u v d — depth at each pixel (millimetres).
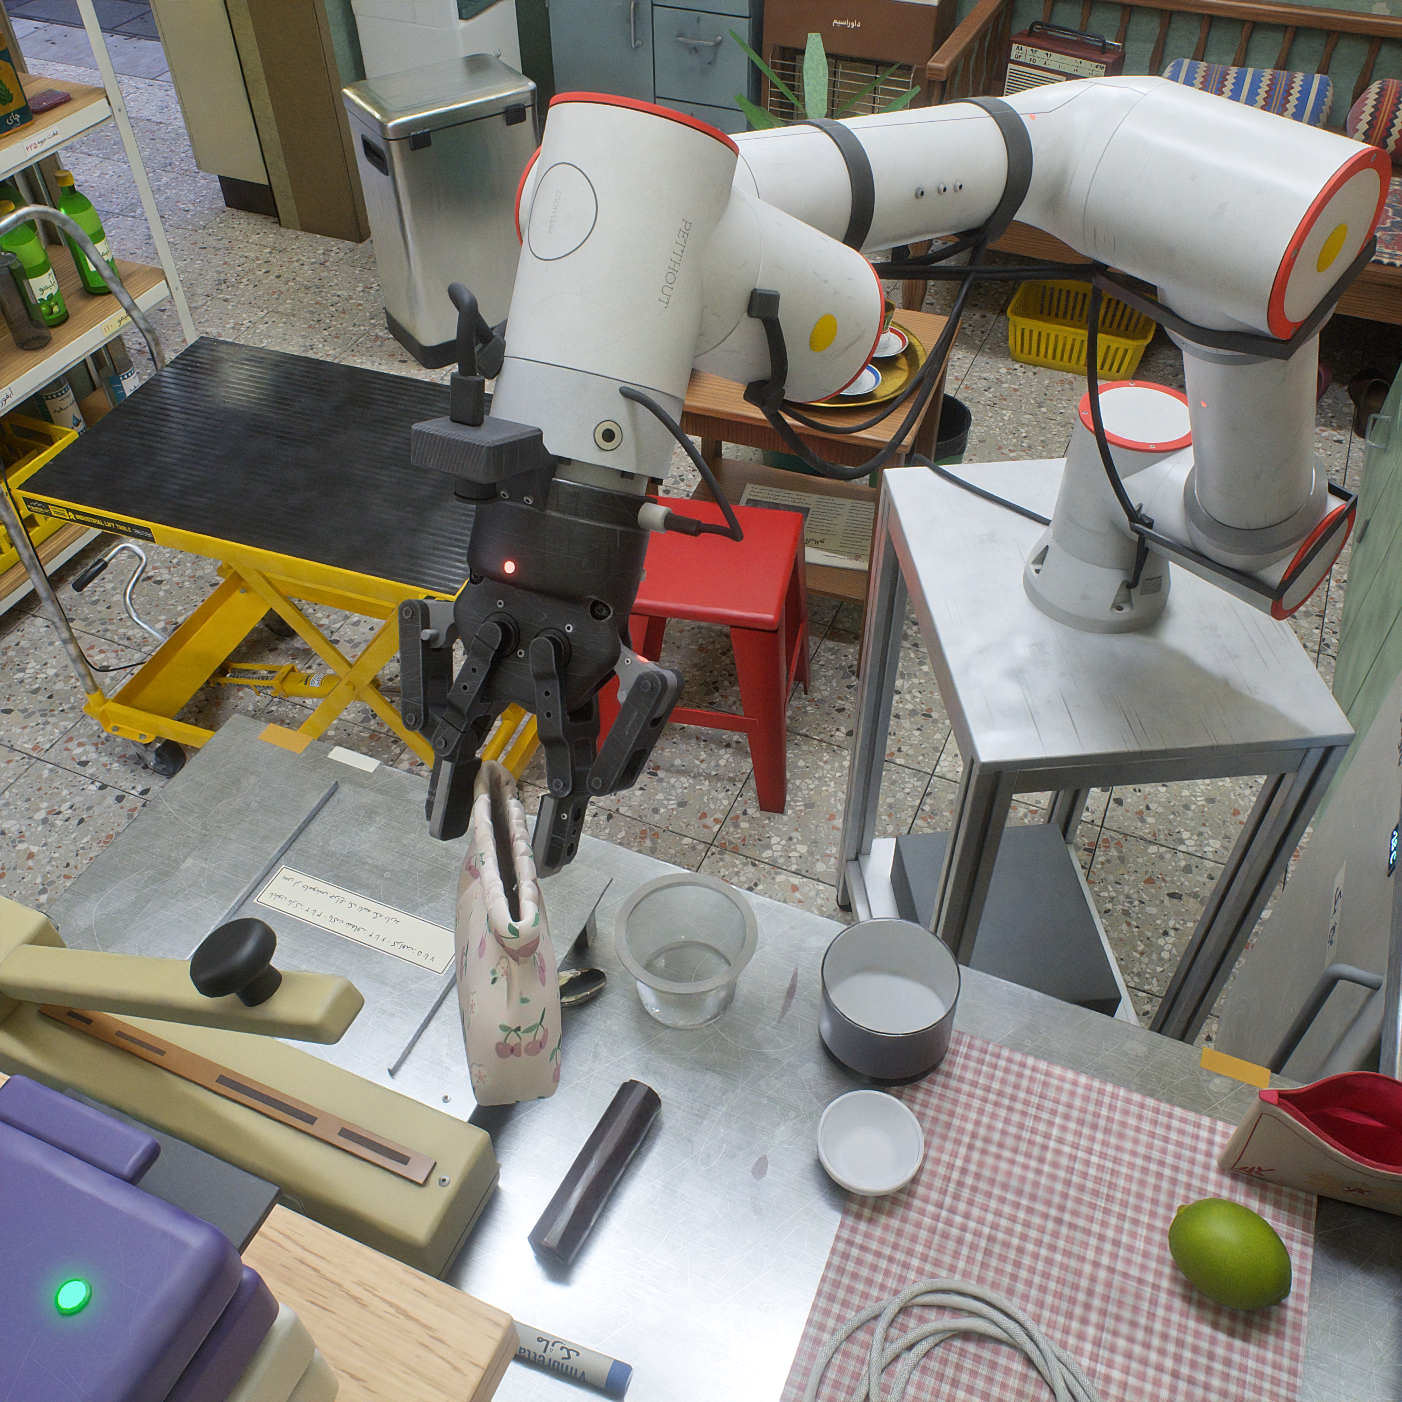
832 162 707
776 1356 780
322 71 3394
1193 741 1209
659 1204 845
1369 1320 792
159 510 1807
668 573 2038
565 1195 818
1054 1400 760
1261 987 1642
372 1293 419
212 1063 833
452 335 3222
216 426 1953
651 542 2093
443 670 592
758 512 2146
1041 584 1327
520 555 522
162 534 1794
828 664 2496
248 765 1117
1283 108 3057
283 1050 844
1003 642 1306
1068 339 3144
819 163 701
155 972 749
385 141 2855
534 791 2277
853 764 1867
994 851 1294
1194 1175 854
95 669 2254
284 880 948
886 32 3225
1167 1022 1604
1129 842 2188
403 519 1789
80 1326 291
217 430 1944
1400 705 1359
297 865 958
